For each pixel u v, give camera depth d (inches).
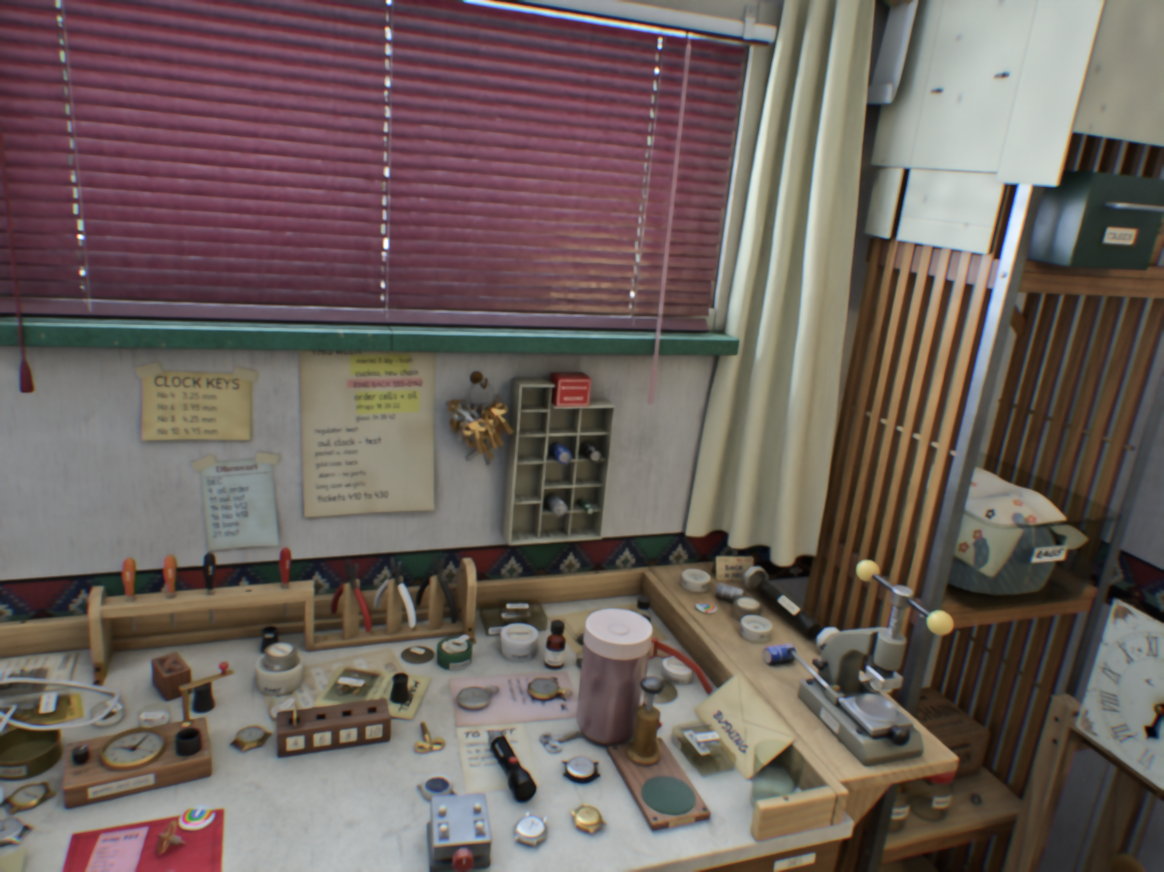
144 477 51.87
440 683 52.64
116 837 39.21
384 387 55.08
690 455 64.82
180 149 45.64
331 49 46.44
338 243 49.69
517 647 55.32
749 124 57.54
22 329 44.54
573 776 45.33
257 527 55.03
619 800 44.42
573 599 63.88
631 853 41.10
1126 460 71.32
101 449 50.56
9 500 49.76
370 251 50.58
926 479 55.20
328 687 51.10
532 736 48.65
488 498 60.16
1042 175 45.31
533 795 43.71
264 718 48.06
